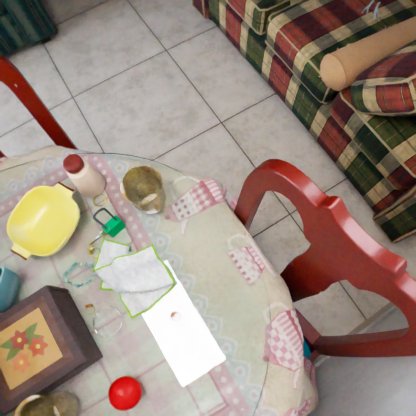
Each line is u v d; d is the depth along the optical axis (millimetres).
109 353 641
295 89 1451
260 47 1513
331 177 1566
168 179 753
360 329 1277
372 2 1332
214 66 1792
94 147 1652
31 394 534
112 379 625
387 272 450
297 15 1327
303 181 502
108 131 1680
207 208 729
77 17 1950
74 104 1741
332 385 943
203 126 1672
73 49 1867
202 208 730
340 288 1402
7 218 737
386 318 1229
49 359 551
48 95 1766
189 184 748
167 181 752
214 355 635
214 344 642
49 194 716
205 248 703
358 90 1082
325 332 1347
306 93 1399
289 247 1465
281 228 1494
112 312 666
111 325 658
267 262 688
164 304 669
